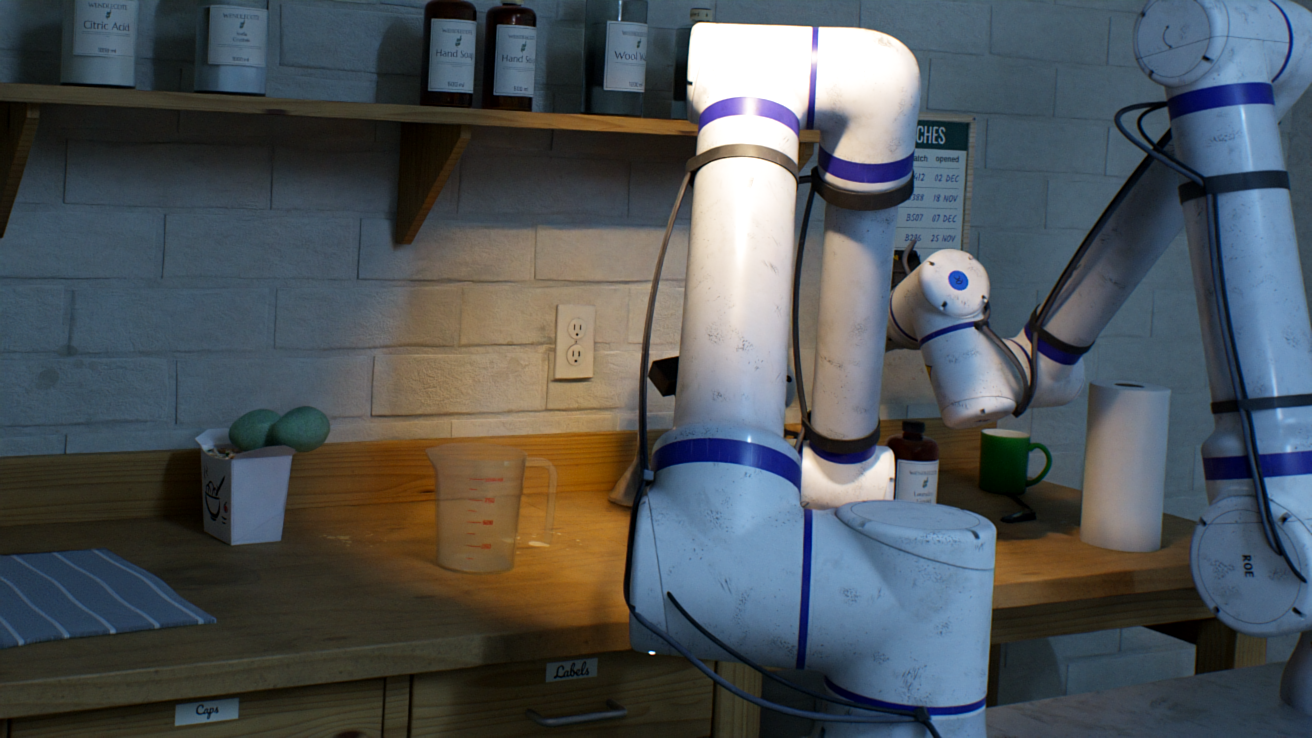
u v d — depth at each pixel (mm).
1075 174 3217
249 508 2288
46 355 2361
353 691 1916
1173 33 2076
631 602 1734
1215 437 2035
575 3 2702
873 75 2001
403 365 2603
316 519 2455
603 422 2772
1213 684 2198
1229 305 2026
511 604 2068
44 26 2330
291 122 2499
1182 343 3369
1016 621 2400
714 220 1938
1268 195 2028
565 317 2716
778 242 1925
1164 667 3398
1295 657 2144
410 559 2257
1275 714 2090
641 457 1834
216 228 2457
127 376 2410
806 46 2022
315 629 1926
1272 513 1949
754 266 1898
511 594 2112
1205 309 2057
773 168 1962
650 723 2101
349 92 2538
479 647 1937
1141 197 2302
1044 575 2343
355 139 2547
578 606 2074
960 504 2786
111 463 2385
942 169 3049
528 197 2684
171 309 2433
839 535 1723
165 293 2428
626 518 2562
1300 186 3453
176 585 2077
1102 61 3228
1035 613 2416
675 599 1717
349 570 2186
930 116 3024
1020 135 3145
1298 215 3455
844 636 1695
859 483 2266
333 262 2542
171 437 2444
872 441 2248
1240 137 2039
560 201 2711
